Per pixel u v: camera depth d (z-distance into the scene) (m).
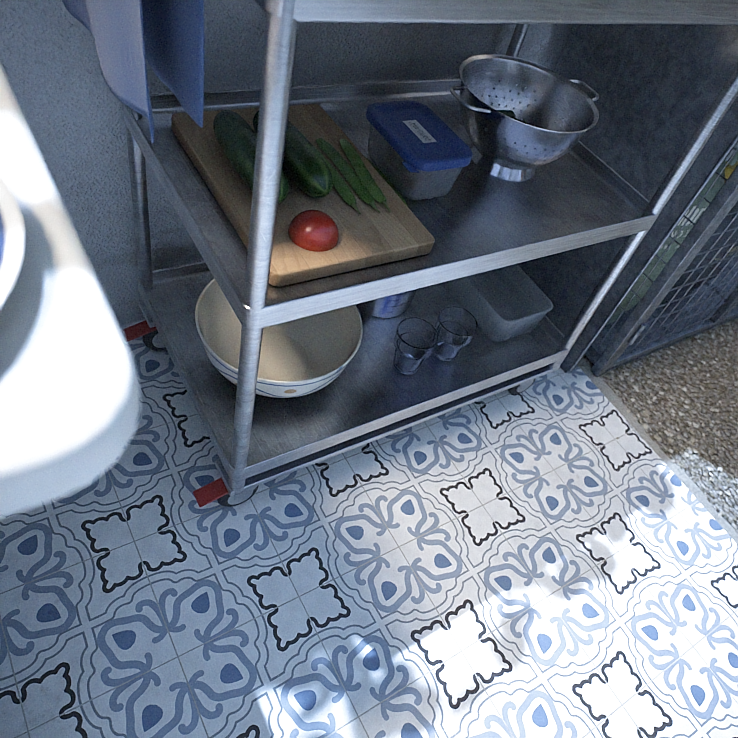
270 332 1.164
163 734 0.860
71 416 0.302
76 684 0.873
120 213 1.089
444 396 1.150
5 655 0.875
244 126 0.844
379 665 0.985
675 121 1.148
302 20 0.484
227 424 1.026
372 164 0.984
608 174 1.134
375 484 1.193
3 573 0.941
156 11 0.614
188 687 0.904
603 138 1.272
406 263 0.857
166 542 1.028
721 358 1.709
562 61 1.301
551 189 1.080
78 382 0.314
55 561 0.969
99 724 0.850
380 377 1.170
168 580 0.991
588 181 1.130
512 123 0.942
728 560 1.276
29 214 0.381
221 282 0.743
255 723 0.894
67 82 0.891
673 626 1.151
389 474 1.214
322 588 1.041
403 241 0.850
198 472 1.121
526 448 1.337
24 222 0.375
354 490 1.173
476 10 0.561
